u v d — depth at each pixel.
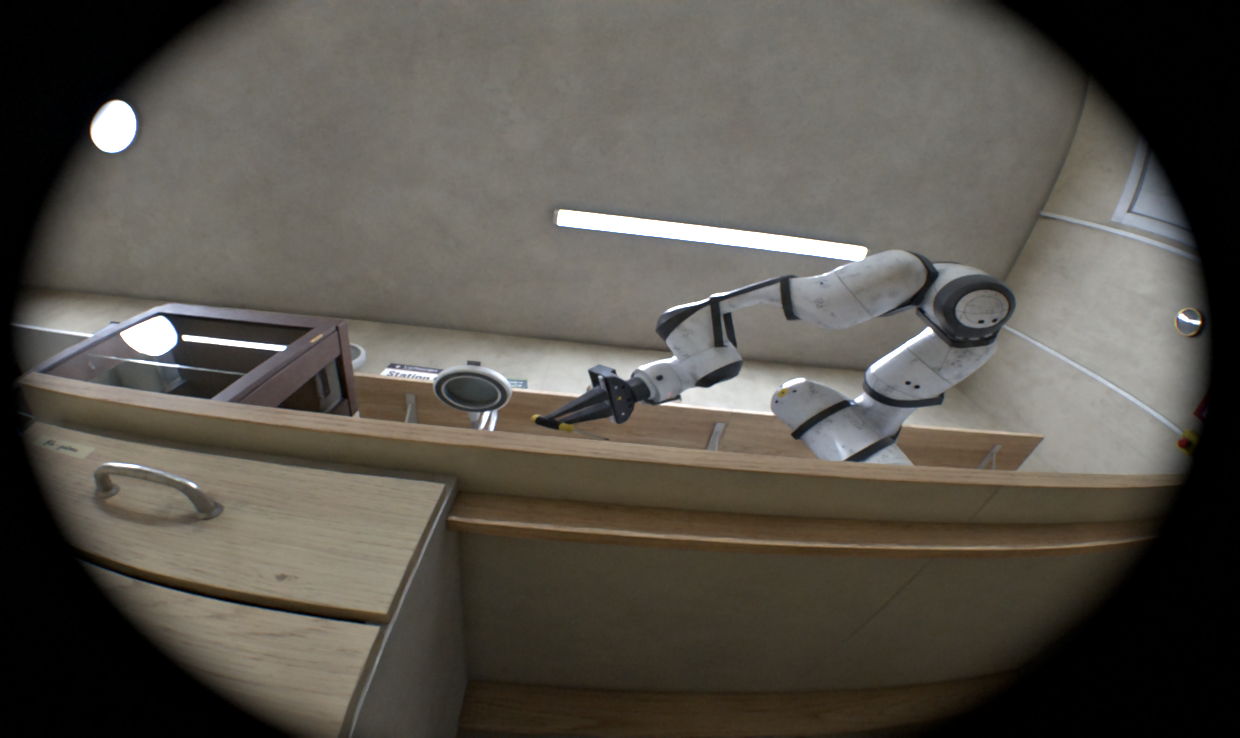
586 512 0.465
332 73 1.631
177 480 0.330
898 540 0.469
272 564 0.316
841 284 0.728
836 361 2.306
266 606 0.329
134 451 0.396
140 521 0.325
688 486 0.468
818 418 0.785
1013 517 0.502
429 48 1.593
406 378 1.333
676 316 0.852
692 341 0.843
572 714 0.703
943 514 0.495
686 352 0.851
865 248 1.965
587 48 1.599
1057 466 1.649
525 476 0.462
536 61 1.624
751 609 0.598
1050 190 1.829
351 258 2.037
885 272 0.700
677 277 2.077
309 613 0.331
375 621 0.302
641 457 0.452
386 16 1.526
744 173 1.837
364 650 0.269
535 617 0.612
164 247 1.998
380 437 0.434
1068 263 1.735
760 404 1.894
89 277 2.071
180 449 0.434
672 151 1.796
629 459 0.447
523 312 2.175
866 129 1.734
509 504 0.463
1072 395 1.647
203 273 2.070
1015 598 0.610
